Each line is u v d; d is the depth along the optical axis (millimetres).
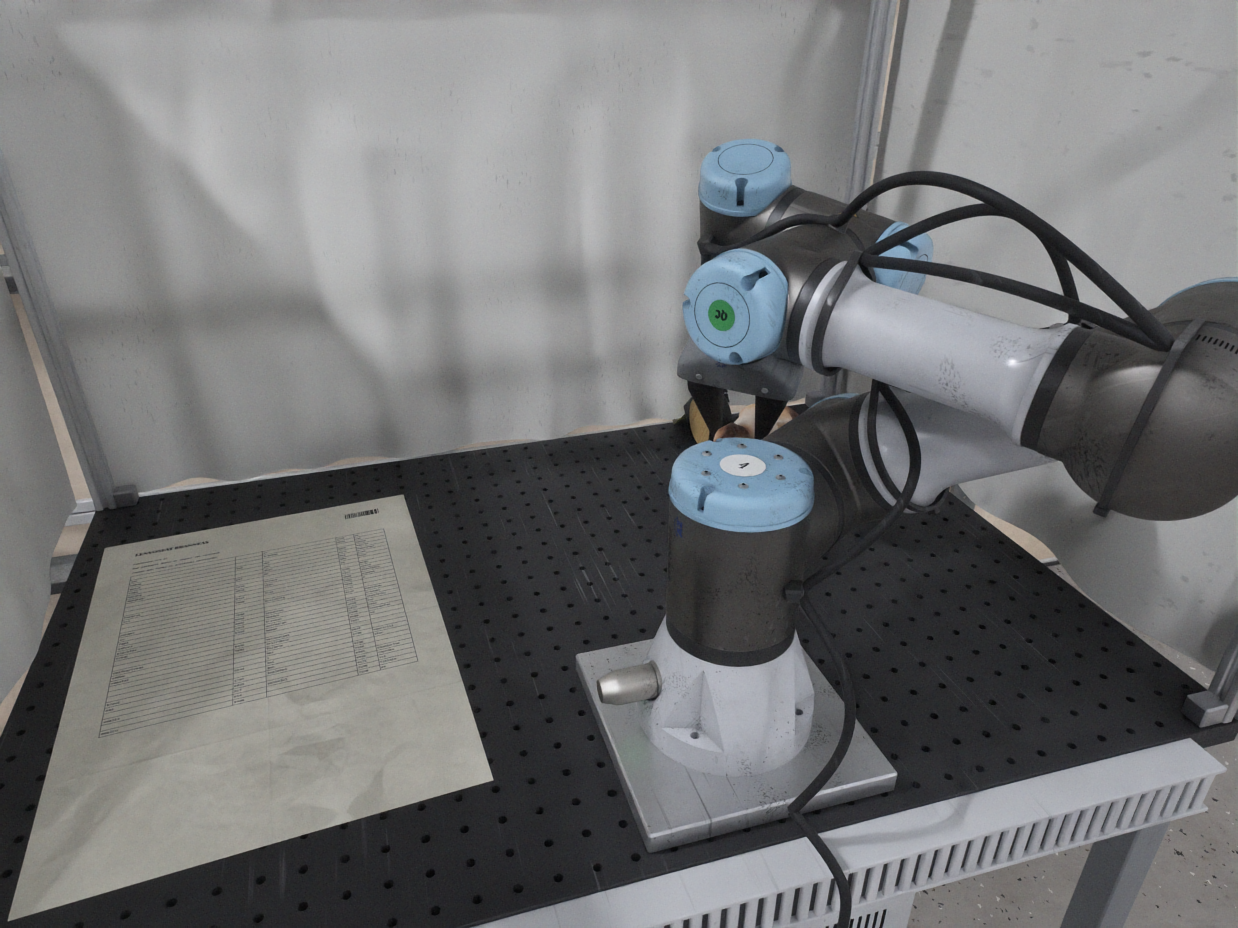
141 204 835
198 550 863
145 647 737
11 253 797
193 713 668
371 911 523
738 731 571
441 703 673
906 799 589
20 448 820
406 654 723
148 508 936
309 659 720
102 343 887
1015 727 649
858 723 625
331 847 562
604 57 886
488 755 627
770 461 544
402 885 538
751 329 474
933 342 434
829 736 615
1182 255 660
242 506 937
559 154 923
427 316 963
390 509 926
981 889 1466
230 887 539
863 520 607
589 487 962
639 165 957
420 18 830
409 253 927
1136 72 673
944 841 564
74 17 758
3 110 774
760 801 567
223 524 906
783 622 556
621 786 601
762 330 470
